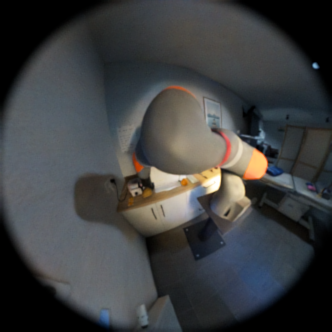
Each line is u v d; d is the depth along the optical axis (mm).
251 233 527
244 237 531
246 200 273
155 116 83
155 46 305
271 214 572
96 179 354
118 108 620
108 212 364
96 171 372
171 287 251
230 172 313
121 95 575
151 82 621
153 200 557
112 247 236
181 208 745
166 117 80
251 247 379
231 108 1194
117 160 796
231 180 329
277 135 2094
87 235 152
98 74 306
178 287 247
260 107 1301
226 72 580
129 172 911
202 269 380
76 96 178
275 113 1228
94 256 119
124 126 710
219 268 336
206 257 493
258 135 1971
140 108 707
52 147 106
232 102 1152
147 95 674
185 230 888
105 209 348
